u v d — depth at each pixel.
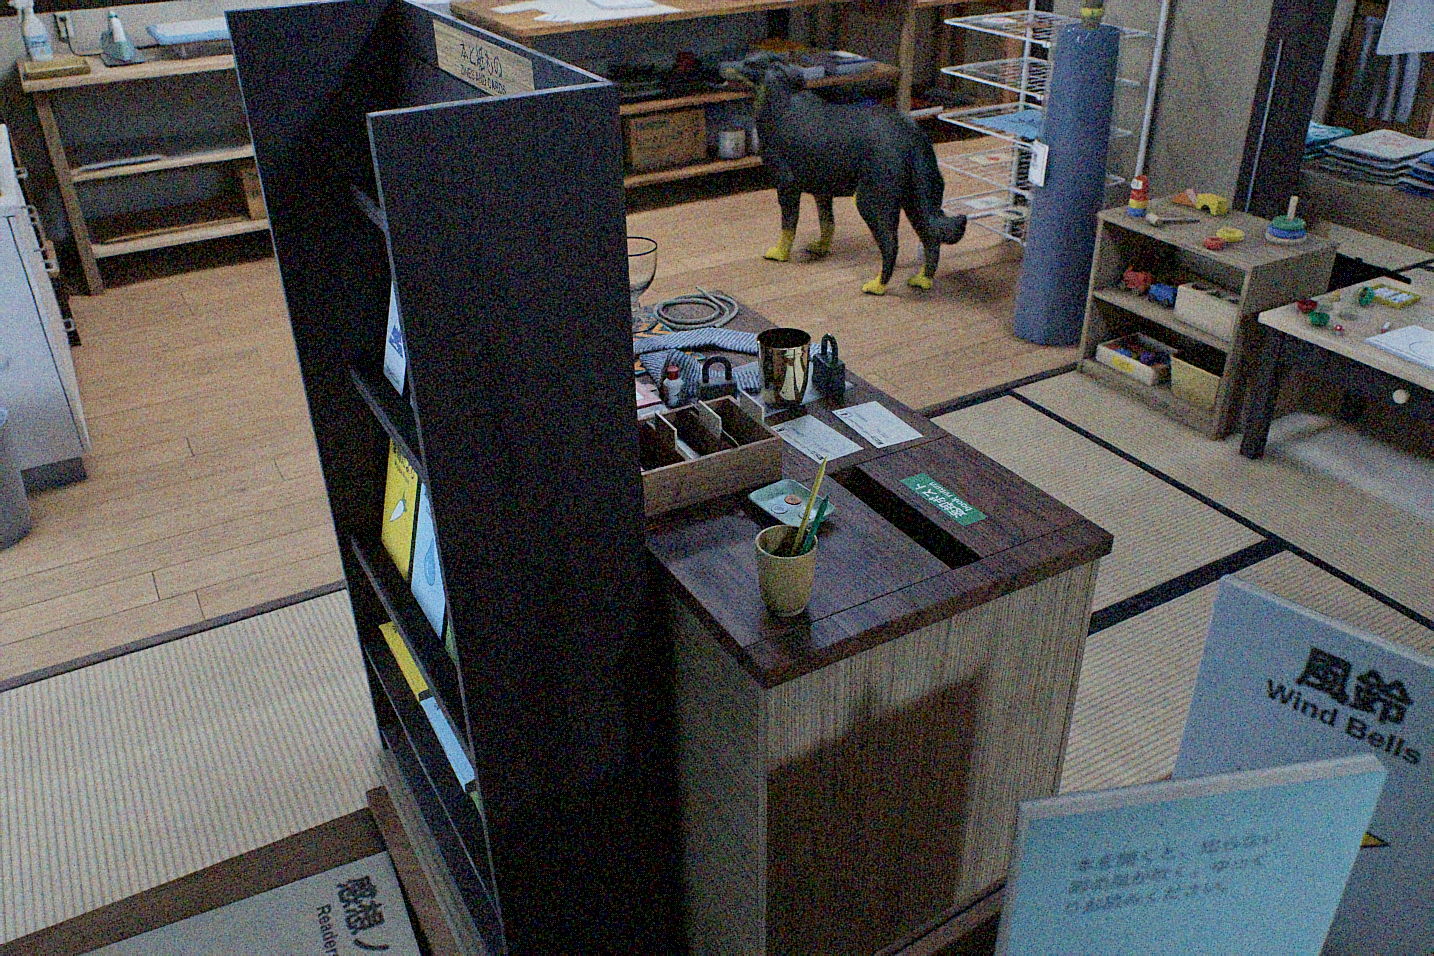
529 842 1.477
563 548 1.302
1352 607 2.525
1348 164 3.605
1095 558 1.422
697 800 1.527
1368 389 2.743
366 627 2.055
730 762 1.390
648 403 1.715
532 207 1.108
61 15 4.262
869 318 3.956
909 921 1.597
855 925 1.532
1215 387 3.173
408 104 1.645
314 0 4.688
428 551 1.758
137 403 3.487
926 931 0.796
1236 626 0.758
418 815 2.052
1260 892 0.646
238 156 4.315
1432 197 3.379
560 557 1.306
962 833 1.565
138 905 0.945
